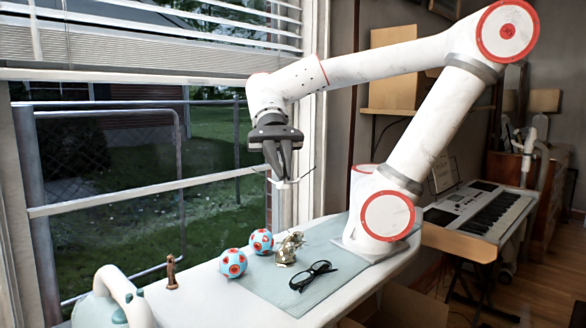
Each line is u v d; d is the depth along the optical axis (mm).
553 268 2561
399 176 705
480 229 1400
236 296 698
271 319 628
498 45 635
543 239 2628
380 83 1329
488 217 1546
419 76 1241
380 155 1571
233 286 734
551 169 2515
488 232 1395
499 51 637
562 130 3495
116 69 767
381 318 1567
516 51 635
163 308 656
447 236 1341
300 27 1146
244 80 963
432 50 795
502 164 2736
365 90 1402
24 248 688
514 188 1994
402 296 1501
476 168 2783
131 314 483
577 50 3329
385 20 1439
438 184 1715
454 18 1914
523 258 2316
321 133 1206
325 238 981
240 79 954
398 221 712
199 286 733
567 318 1982
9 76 591
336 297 699
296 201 1257
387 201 705
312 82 728
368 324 1519
